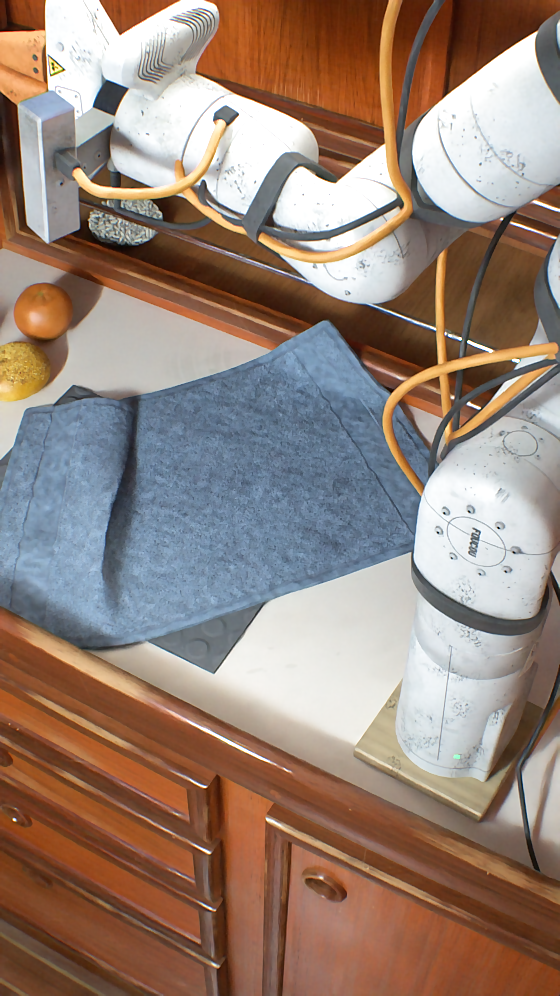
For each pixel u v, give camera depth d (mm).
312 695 1039
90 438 1193
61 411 1230
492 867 898
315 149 726
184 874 1223
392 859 958
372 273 666
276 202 687
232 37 1082
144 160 727
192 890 1227
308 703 1034
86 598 1078
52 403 1255
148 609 1081
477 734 926
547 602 809
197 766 1052
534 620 805
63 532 1132
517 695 912
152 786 1110
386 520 1162
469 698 887
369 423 1244
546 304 648
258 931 1275
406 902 1018
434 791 968
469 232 1446
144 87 700
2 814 1393
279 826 1020
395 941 1086
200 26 712
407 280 678
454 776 973
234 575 1109
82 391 1262
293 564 1120
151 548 1126
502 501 735
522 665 874
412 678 920
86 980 1749
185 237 1283
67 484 1167
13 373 1236
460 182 613
